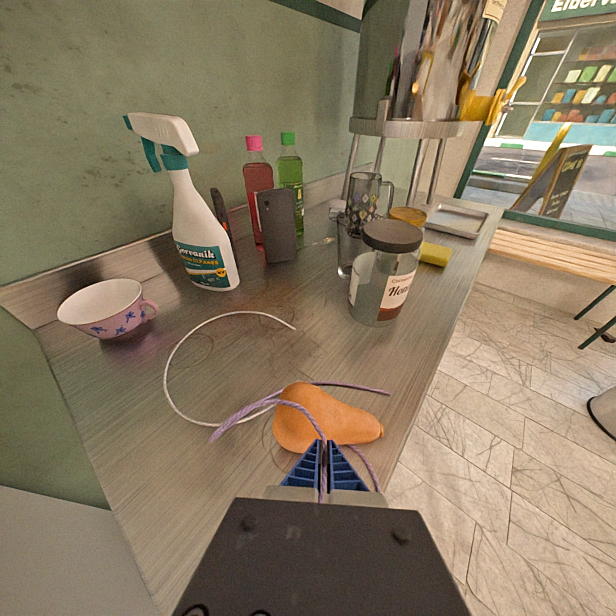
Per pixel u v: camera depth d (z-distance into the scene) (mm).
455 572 690
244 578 71
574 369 1217
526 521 775
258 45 470
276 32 487
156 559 188
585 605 646
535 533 753
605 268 1148
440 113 532
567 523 772
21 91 283
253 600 66
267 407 277
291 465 237
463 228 675
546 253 1259
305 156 701
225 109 472
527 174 4500
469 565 701
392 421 270
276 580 71
